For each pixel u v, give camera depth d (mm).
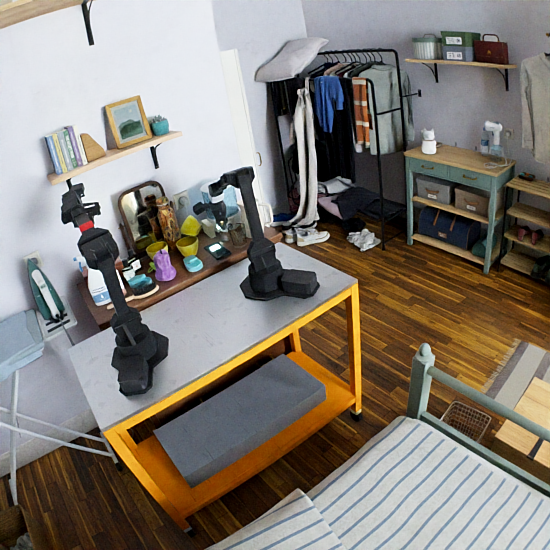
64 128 1480
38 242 1608
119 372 1148
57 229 1649
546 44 1870
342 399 1772
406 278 2873
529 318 2230
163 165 1875
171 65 1710
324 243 3524
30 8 1073
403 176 3514
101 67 1514
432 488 983
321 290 1452
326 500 1029
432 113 2945
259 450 1599
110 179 1735
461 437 1197
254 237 1433
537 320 2195
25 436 1804
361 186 4019
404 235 3423
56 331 1446
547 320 2168
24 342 1385
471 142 2774
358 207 3328
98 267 1017
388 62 3032
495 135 2430
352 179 3190
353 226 3599
